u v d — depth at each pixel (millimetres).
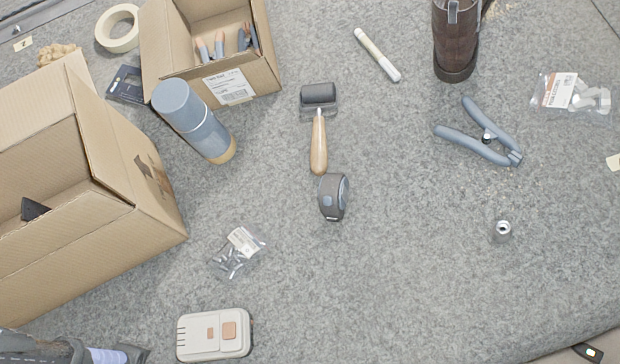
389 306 811
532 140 862
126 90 1062
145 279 912
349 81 975
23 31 1196
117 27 1146
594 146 838
